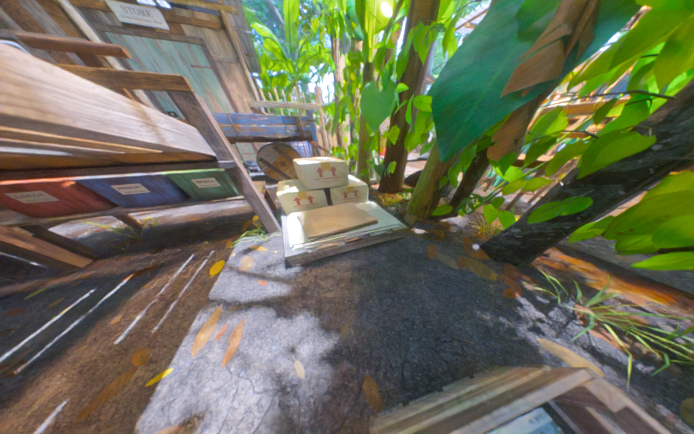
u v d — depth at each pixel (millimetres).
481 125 418
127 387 344
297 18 3339
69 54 1831
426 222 987
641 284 560
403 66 850
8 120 180
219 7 1910
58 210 585
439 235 770
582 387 203
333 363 376
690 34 273
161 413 311
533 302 507
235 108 2613
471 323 453
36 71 182
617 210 1108
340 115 1434
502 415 182
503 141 457
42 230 605
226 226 973
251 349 403
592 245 757
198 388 341
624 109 473
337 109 1304
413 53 837
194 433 289
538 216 439
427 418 221
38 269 634
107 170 488
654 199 271
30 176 443
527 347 400
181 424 298
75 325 461
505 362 374
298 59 4202
